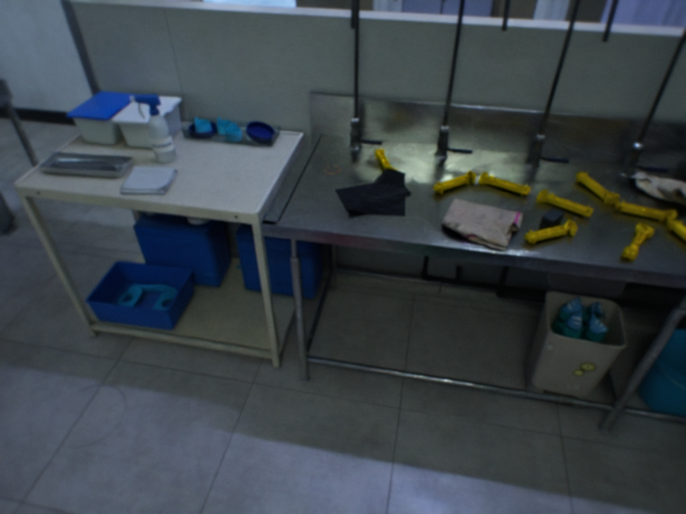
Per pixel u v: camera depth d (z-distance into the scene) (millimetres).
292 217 1515
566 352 1739
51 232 2769
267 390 1981
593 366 1750
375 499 1656
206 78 1909
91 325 2146
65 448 1794
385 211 1539
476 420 1879
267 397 1957
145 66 1927
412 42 1677
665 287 1987
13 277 2488
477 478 1710
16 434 1836
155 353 2123
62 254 2624
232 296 2264
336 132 1917
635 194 1619
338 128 1904
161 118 1709
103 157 1788
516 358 2102
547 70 1650
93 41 1903
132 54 1905
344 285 2443
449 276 2309
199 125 1922
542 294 2126
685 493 1671
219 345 2062
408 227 1478
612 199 1561
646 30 1545
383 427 1857
